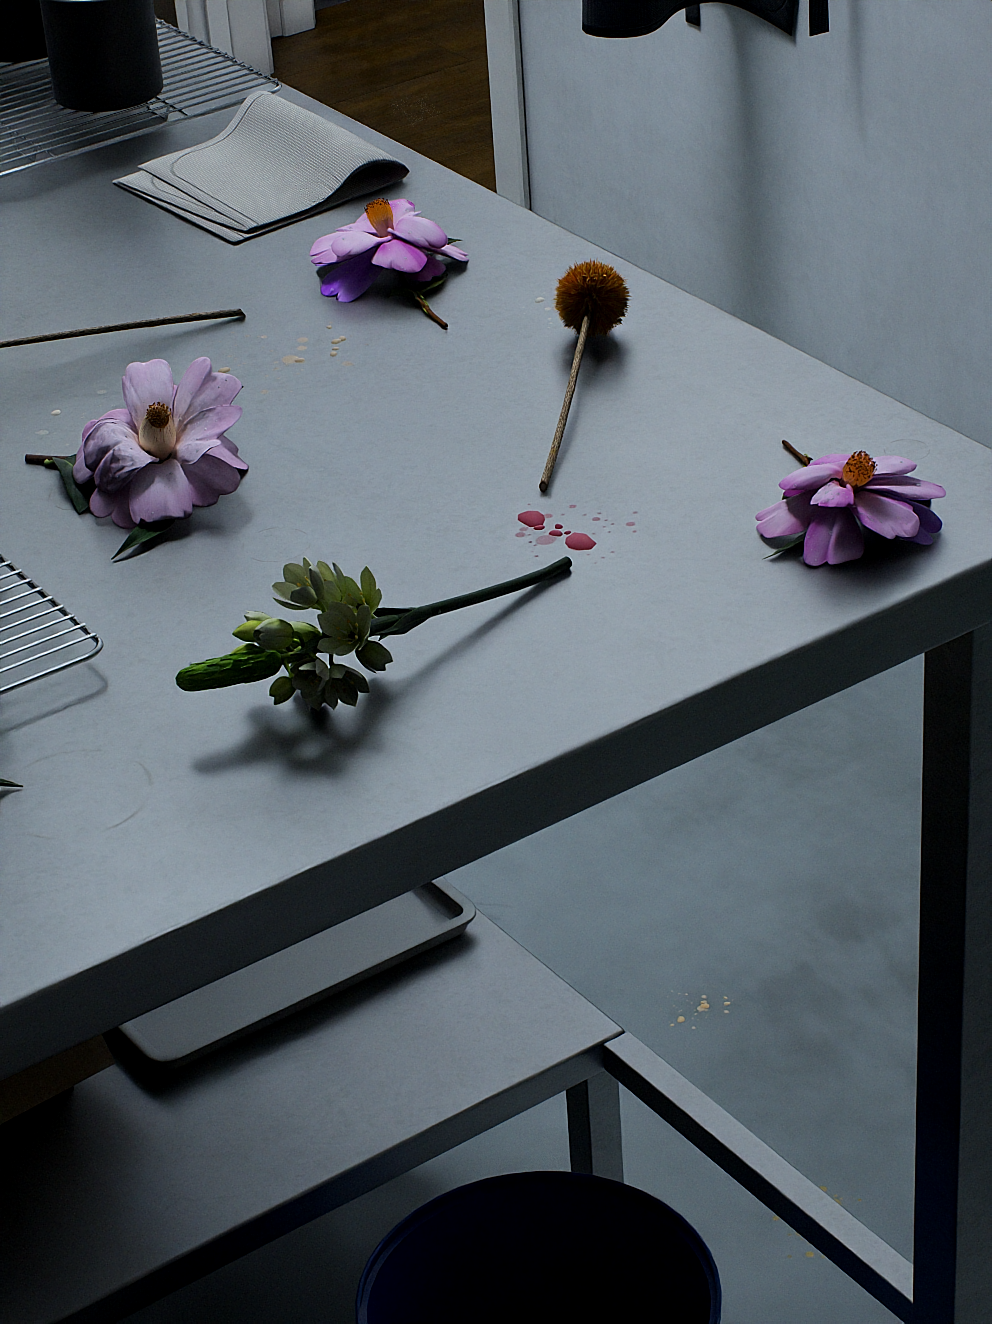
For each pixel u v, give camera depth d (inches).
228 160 81.30
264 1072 86.12
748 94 134.45
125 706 58.65
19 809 55.85
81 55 82.63
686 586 61.18
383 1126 83.80
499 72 150.12
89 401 70.03
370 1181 83.06
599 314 70.21
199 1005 88.75
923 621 60.81
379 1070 85.88
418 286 74.02
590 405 68.25
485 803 55.60
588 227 149.57
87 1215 81.46
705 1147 83.34
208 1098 85.30
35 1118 85.04
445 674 58.91
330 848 54.16
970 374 128.39
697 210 141.08
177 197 79.55
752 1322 92.18
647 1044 103.78
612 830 114.73
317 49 188.34
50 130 84.64
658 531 63.17
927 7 122.15
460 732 57.12
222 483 64.93
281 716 57.99
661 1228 78.84
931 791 67.27
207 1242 80.32
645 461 65.82
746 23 132.69
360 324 72.63
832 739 119.05
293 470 66.50
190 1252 80.07
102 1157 83.44
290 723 57.76
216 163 81.17
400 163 79.71
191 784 56.19
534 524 63.69
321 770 56.31
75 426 68.98
